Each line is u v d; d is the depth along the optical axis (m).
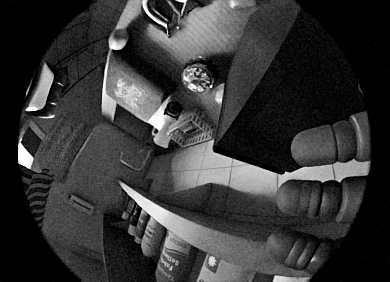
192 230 0.082
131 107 0.470
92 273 0.320
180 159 0.641
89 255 0.525
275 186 0.224
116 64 0.276
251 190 0.268
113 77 0.330
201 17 0.167
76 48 0.644
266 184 0.246
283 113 0.073
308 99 0.053
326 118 0.054
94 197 0.587
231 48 0.227
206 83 0.277
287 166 0.135
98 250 0.435
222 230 0.071
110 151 0.761
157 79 0.332
